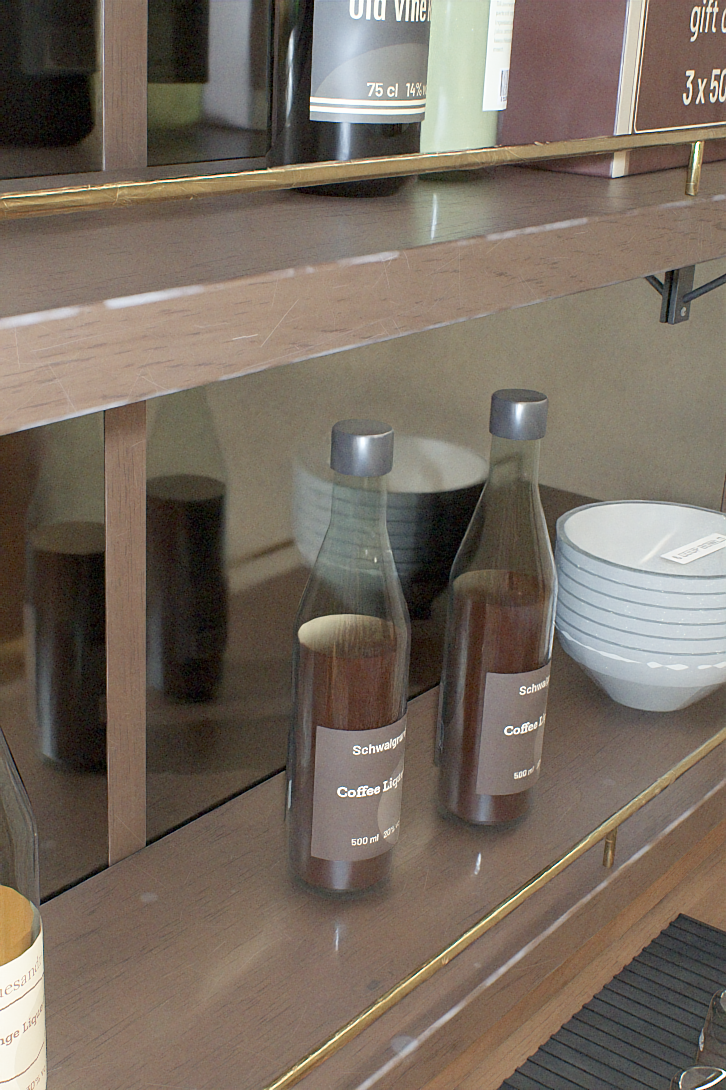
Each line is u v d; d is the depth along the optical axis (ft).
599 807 3.256
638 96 2.746
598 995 4.751
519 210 2.294
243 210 2.151
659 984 4.827
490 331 3.573
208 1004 2.569
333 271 1.810
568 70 2.722
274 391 2.993
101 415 2.633
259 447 3.000
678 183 2.729
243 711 3.178
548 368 3.837
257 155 2.781
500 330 3.608
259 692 3.206
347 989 2.627
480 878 2.975
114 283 1.618
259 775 3.283
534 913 2.872
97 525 2.694
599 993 4.774
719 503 4.961
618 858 3.068
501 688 2.985
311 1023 2.537
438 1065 2.588
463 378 3.531
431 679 3.764
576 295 3.857
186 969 2.656
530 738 3.055
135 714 2.901
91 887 2.876
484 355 3.579
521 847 3.089
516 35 2.760
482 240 2.051
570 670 3.900
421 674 3.720
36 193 1.454
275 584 3.155
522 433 2.862
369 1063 2.450
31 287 1.577
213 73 2.638
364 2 2.200
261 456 3.012
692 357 4.508
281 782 3.287
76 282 1.613
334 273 1.813
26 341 1.460
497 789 3.066
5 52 2.279
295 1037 2.501
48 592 2.639
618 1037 4.564
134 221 2.012
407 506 3.479
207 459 2.885
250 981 2.634
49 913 2.790
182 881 2.912
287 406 3.037
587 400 4.047
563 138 2.764
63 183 2.319
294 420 3.067
